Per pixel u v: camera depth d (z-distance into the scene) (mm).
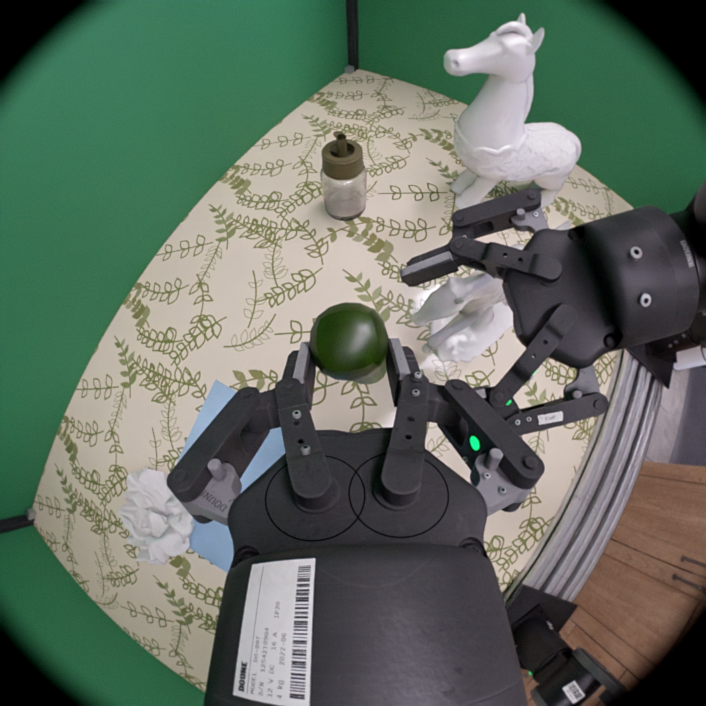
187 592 339
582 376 130
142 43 193
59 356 352
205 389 402
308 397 145
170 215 433
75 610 280
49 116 166
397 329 408
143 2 149
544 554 309
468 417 110
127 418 398
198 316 425
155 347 419
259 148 494
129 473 380
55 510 366
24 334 276
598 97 309
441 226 440
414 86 528
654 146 301
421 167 467
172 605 333
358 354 140
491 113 257
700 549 377
